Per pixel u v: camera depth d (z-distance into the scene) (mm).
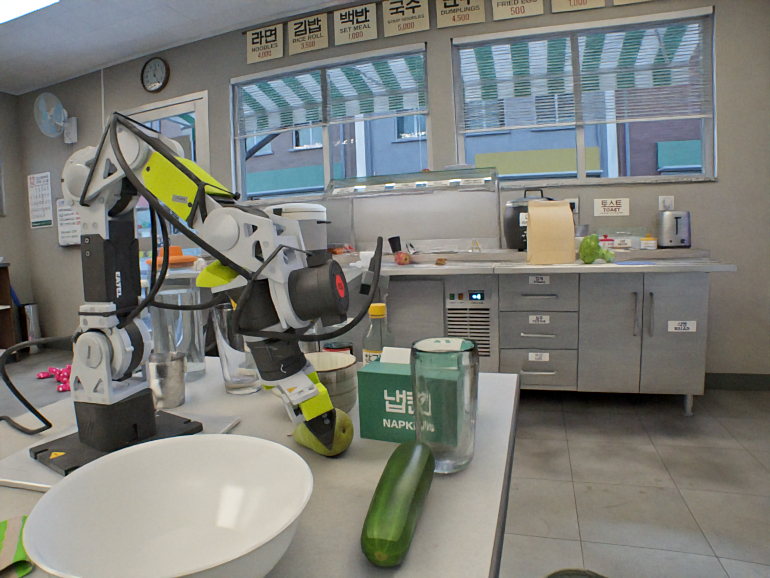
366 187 2808
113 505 361
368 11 3118
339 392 640
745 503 1528
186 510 390
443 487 462
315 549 370
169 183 474
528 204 2299
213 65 3599
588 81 2756
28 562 342
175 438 415
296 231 519
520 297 2495
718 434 2070
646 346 2301
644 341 2302
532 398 2779
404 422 568
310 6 3250
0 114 4289
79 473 348
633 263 2097
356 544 376
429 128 3148
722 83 2481
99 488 358
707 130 2580
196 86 3673
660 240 2388
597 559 1324
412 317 2677
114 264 520
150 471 395
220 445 418
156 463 400
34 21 3075
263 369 500
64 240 4371
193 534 373
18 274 4508
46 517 298
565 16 2725
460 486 462
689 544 1347
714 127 2548
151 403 567
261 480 398
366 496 453
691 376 2238
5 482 465
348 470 509
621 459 1931
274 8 3252
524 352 2518
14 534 361
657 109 2628
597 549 1369
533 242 2255
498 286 2550
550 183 2864
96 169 486
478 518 404
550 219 2255
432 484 470
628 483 1733
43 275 4559
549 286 2438
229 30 3497
